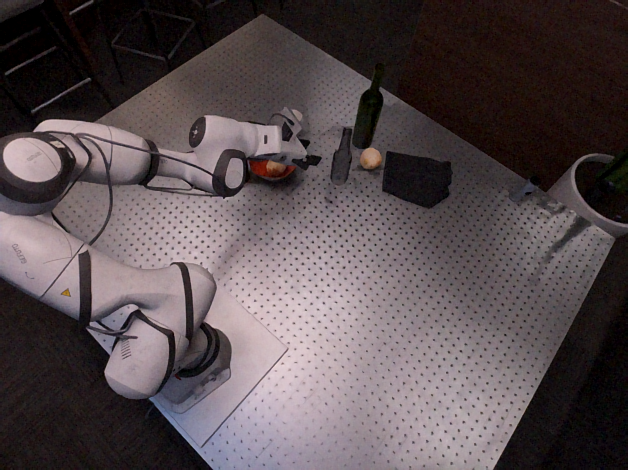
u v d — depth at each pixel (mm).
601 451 1564
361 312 1060
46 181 518
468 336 1043
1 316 1684
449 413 954
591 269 1153
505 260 1152
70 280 547
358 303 1069
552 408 1632
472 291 1102
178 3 2721
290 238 1148
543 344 1047
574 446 1569
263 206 1192
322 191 1227
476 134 1891
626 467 1540
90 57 2278
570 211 1244
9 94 2059
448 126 1978
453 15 1556
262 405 941
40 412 1524
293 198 1213
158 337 617
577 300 1106
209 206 1183
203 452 889
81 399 1555
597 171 1477
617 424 1614
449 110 1904
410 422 940
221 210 1178
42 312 1703
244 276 1087
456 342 1034
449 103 1874
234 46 1511
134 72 2392
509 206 1239
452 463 905
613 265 1958
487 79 1649
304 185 1234
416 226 1188
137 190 1194
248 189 1217
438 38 1674
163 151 836
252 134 859
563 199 1460
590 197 1360
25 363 1603
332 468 888
